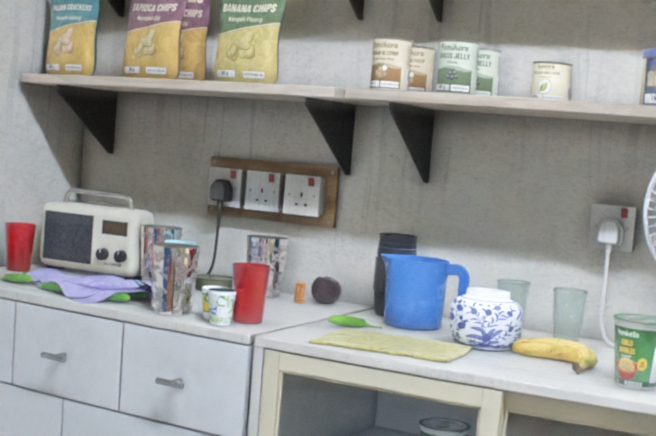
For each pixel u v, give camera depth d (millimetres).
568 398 1568
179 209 2485
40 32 2434
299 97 2127
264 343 1802
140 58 2247
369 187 2264
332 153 2302
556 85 1978
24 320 2048
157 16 2234
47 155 2501
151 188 2520
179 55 2237
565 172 2073
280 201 2327
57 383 2013
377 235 2257
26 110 2421
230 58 2148
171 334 1889
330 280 2226
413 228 2220
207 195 2449
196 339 1865
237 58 2140
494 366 1705
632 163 2013
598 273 2047
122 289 2073
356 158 2276
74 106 2424
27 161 2442
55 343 2013
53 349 2016
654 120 1825
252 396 1815
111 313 1949
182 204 2481
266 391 1804
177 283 1921
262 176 2328
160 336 1900
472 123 2157
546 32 2084
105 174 2583
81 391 1986
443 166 2188
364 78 2264
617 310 2031
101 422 1966
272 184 2317
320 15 2309
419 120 2125
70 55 2335
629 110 1765
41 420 2035
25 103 2416
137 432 1928
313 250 2327
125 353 1936
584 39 2050
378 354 1732
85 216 2342
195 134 2461
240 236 2411
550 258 2089
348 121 2248
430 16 2194
